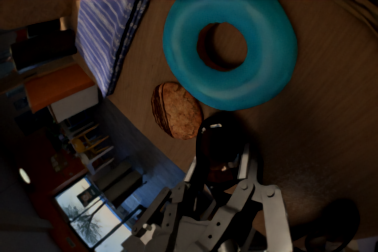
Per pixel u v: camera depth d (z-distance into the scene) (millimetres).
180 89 153
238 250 67
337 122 77
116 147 3134
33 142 4154
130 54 186
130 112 254
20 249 1237
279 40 63
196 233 81
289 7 68
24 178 2238
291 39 60
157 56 160
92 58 237
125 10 131
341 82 66
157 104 177
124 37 163
